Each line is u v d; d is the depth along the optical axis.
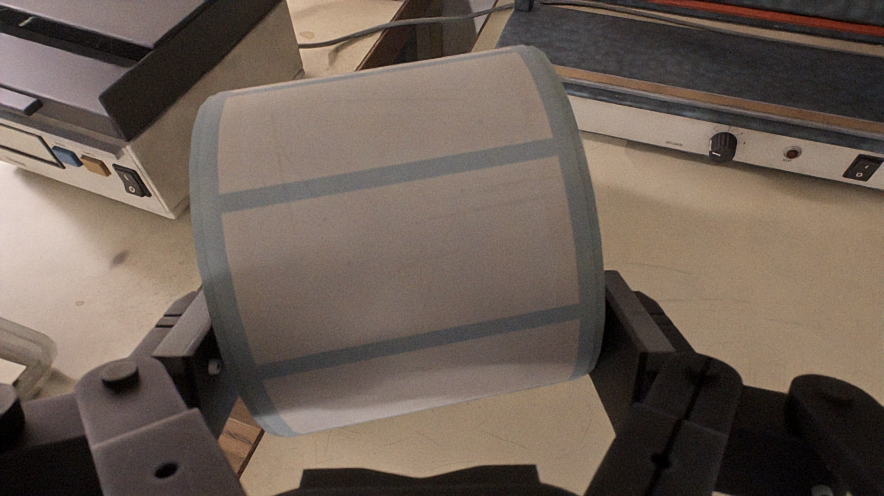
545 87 0.111
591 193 0.105
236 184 0.103
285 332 0.103
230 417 0.780
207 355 0.103
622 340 0.110
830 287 0.404
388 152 0.105
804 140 0.432
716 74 0.471
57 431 0.085
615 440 0.072
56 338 0.336
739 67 0.476
